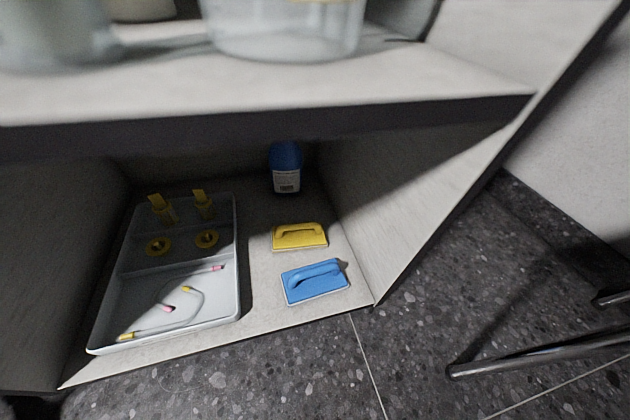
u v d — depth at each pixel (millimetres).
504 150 166
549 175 661
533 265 629
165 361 345
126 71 118
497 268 617
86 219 414
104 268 433
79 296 373
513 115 144
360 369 443
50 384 306
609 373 461
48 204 346
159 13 208
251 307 399
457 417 402
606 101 533
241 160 610
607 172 550
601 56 530
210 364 436
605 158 549
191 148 104
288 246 471
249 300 407
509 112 141
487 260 633
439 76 141
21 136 84
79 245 389
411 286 567
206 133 101
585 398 431
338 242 504
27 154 89
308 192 611
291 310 399
